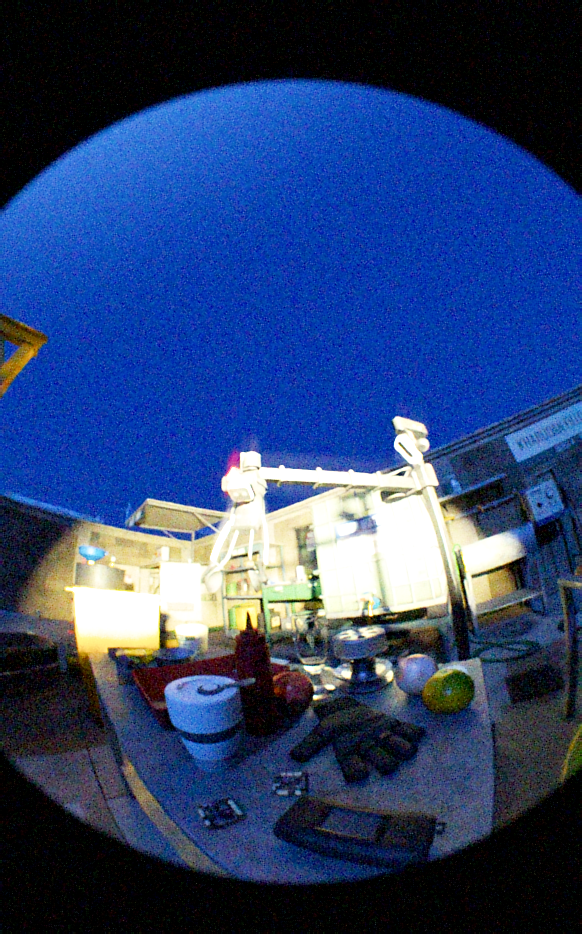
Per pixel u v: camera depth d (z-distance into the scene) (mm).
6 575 1716
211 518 4854
